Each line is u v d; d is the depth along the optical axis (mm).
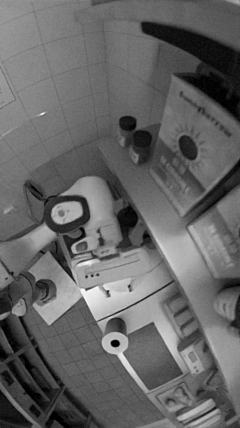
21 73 472
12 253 350
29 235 432
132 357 662
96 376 1233
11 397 467
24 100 616
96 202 367
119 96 734
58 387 1031
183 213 376
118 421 860
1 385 510
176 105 210
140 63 433
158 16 53
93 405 1023
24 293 613
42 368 1132
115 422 849
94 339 1426
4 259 320
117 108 839
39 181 1253
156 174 406
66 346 1391
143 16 62
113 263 391
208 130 185
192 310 323
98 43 486
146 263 390
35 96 631
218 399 405
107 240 365
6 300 381
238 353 242
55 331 1459
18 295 572
